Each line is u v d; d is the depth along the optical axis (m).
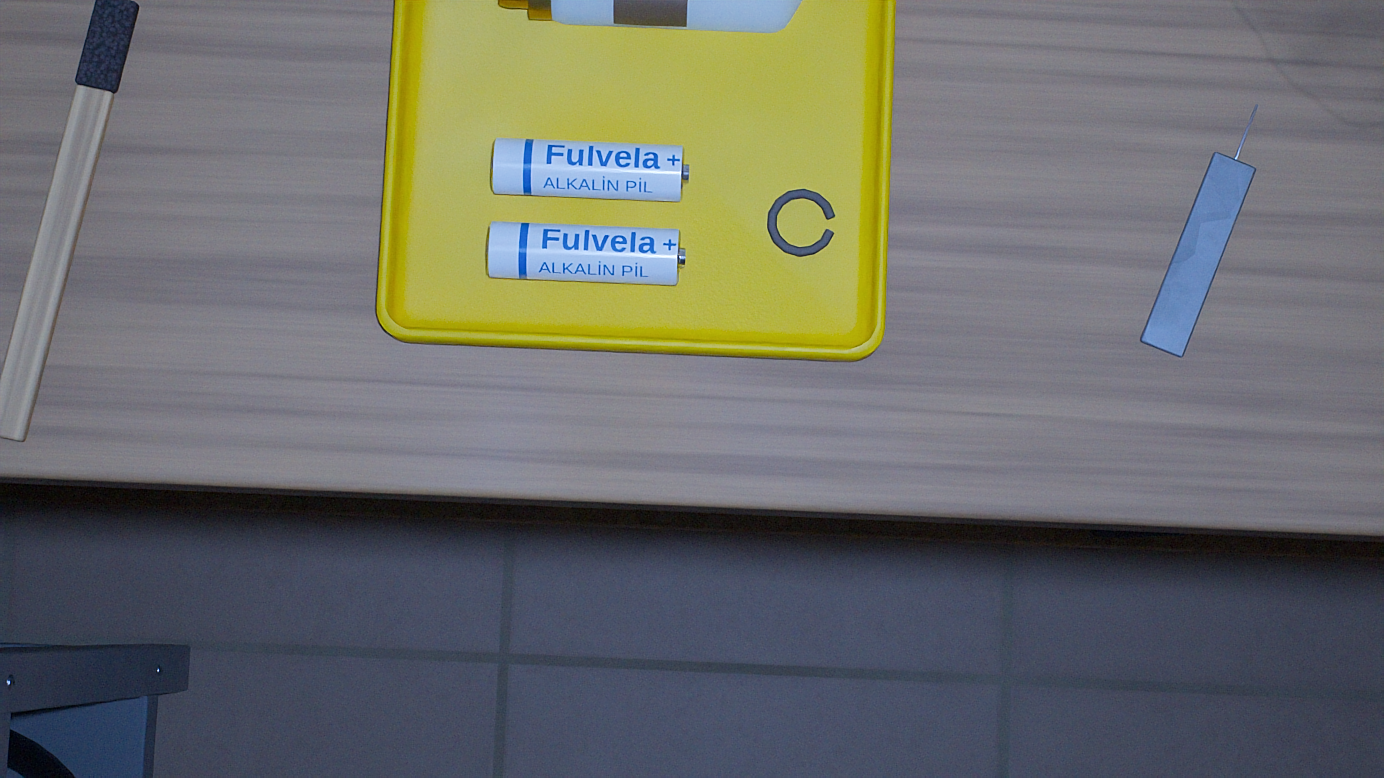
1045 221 0.574
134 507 1.442
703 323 0.568
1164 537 1.325
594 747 1.427
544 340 0.556
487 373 0.569
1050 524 0.578
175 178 0.574
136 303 0.570
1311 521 0.566
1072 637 1.438
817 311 0.568
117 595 1.436
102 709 1.329
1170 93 0.578
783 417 0.568
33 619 1.434
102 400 0.567
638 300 0.568
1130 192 0.575
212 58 0.578
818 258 0.570
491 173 0.558
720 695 1.432
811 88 0.575
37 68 0.577
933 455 0.567
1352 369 0.571
